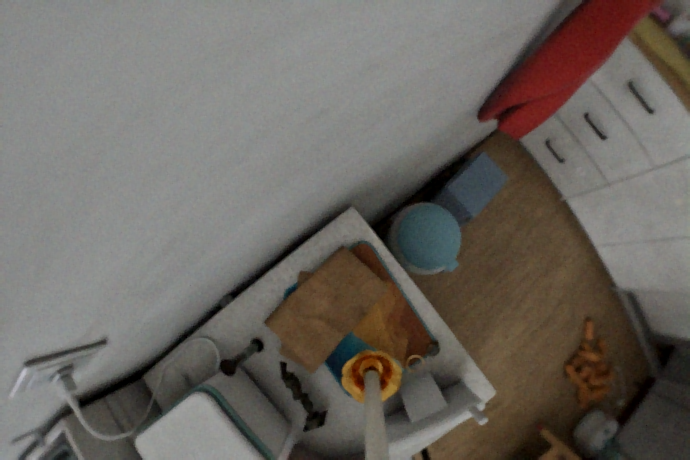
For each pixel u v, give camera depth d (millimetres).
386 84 165
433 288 1100
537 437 930
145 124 71
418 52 149
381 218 1032
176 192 115
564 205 1112
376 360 313
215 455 215
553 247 1085
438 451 969
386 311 330
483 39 181
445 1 110
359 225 351
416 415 261
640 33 344
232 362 246
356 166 283
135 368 325
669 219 543
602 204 842
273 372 327
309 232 404
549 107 291
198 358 335
